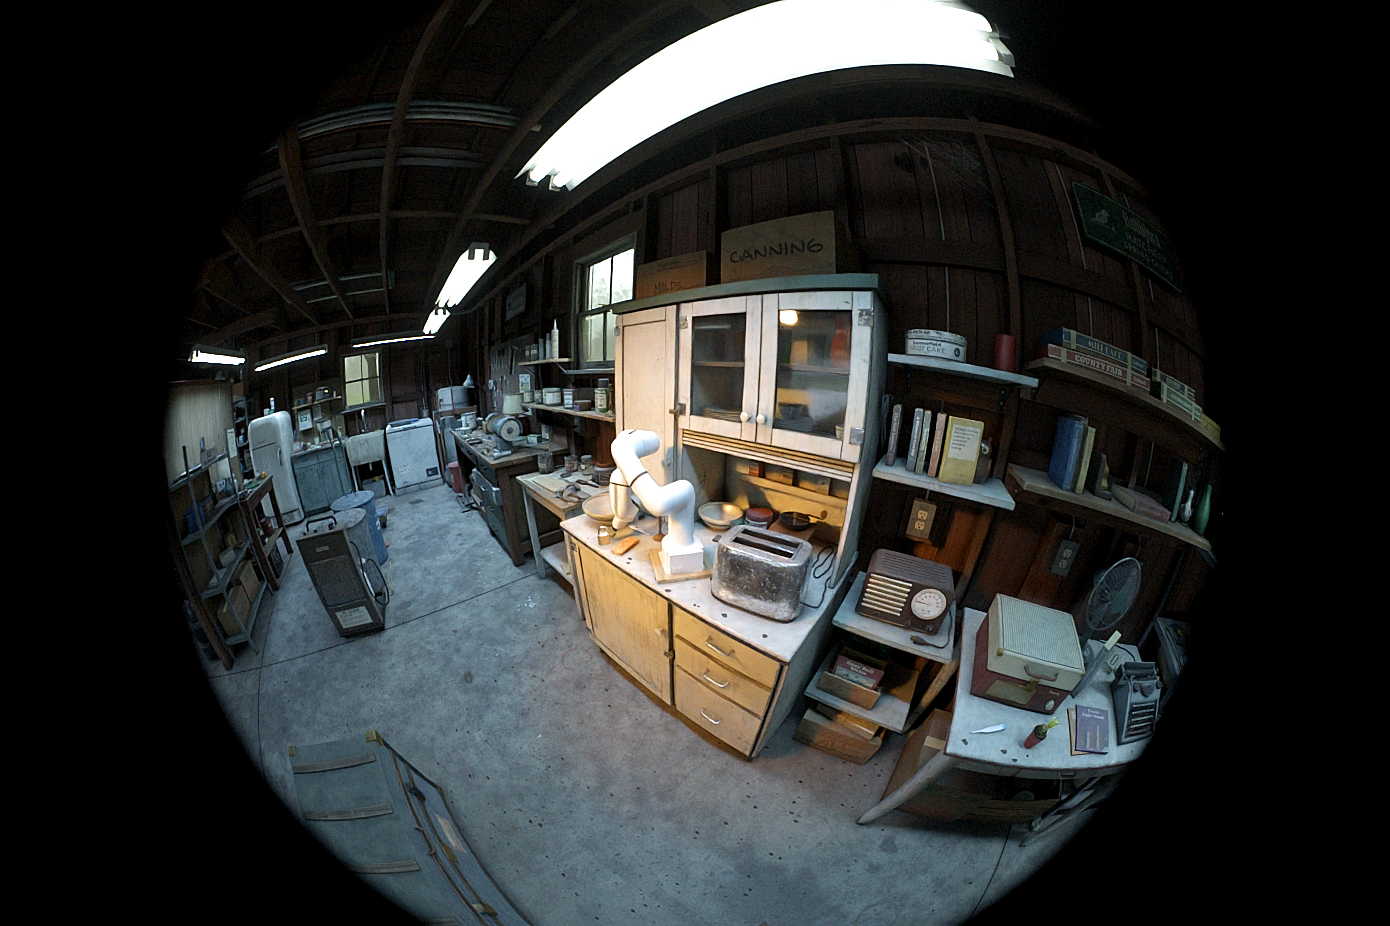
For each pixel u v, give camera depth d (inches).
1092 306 16.02
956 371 25.48
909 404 39.55
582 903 11.50
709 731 41.09
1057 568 22.92
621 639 51.66
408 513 114.47
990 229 23.99
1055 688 12.42
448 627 60.55
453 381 167.76
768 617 31.73
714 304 38.68
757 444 40.13
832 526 47.06
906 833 18.69
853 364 29.62
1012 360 23.45
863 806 26.69
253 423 50.39
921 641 28.82
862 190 34.29
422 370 149.88
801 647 31.54
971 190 23.25
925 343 26.95
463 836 15.53
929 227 30.16
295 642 30.37
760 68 10.74
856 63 8.03
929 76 11.45
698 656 37.87
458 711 39.89
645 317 46.97
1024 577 29.85
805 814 27.83
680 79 13.72
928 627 29.60
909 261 32.99
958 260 28.08
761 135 40.24
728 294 36.86
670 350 45.08
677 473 50.21
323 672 29.75
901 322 37.50
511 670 53.59
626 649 51.50
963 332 31.92
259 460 56.02
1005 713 15.78
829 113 28.79
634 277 64.20
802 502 49.78
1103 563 17.72
